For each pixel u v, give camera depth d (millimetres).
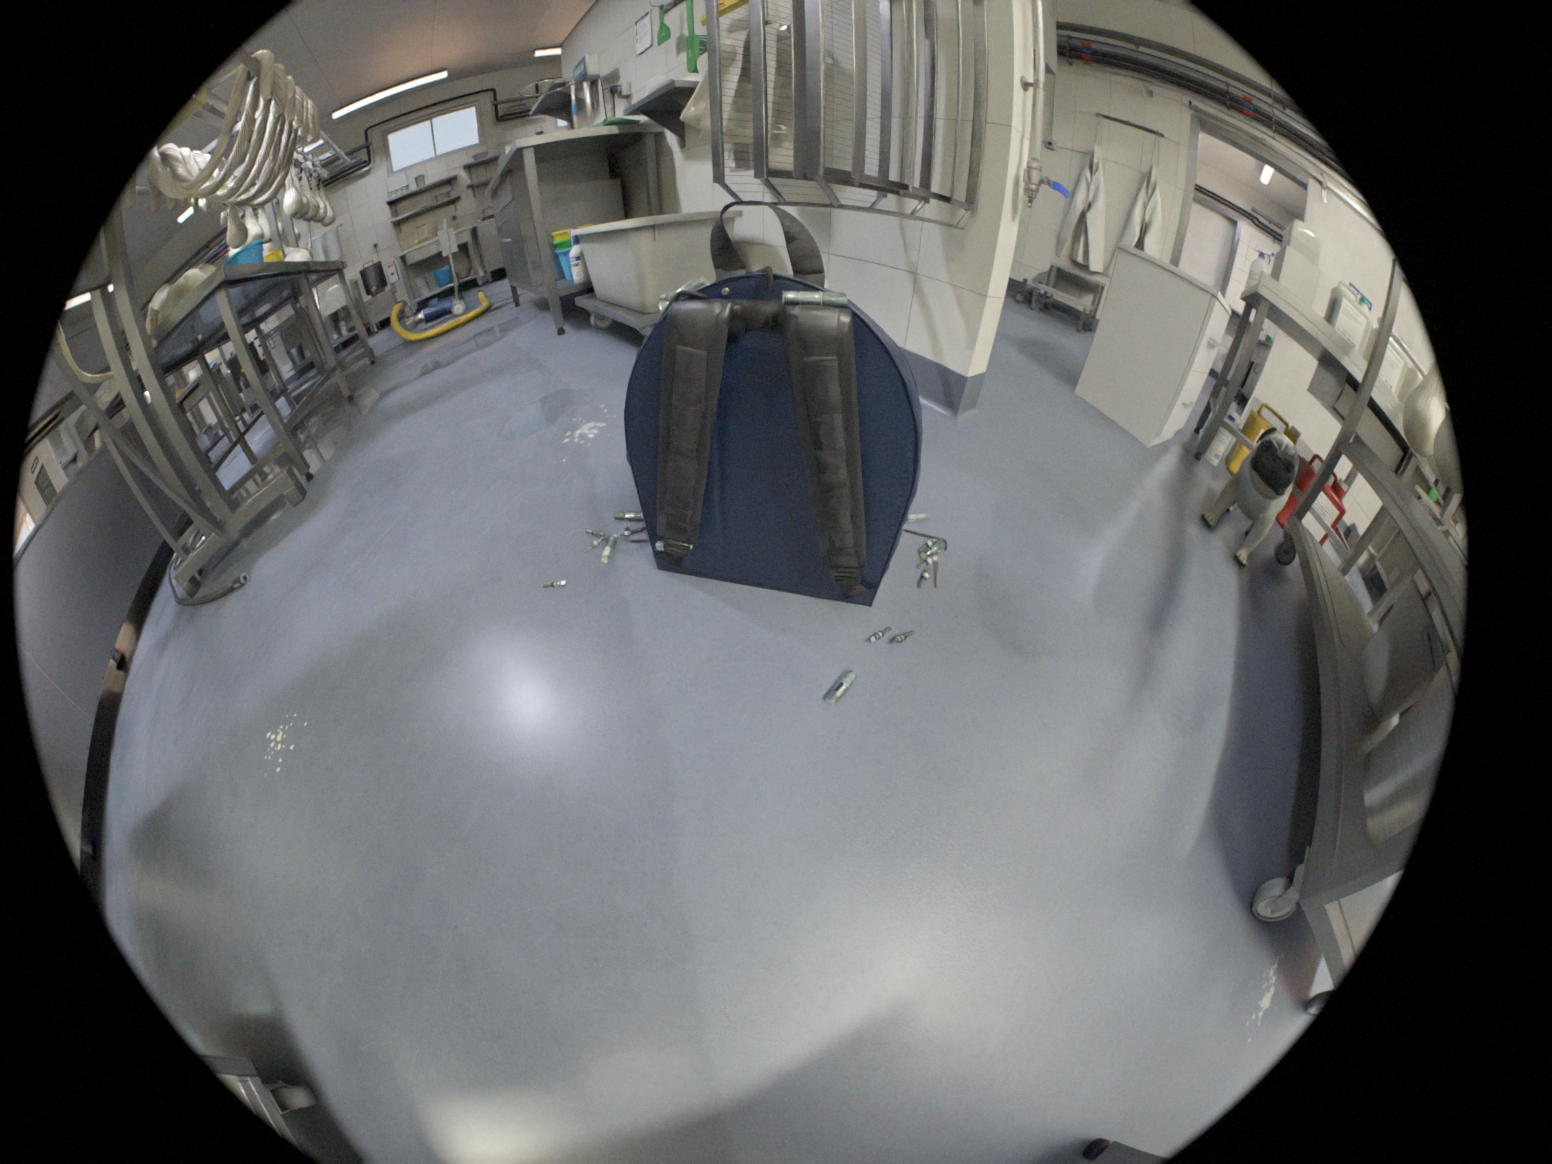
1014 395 1024
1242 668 390
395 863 301
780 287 274
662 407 343
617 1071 183
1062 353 1463
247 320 864
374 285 2971
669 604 554
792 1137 126
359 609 552
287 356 2798
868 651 499
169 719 292
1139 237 1336
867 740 425
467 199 3220
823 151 331
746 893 324
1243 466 494
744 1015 237
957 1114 113
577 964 264
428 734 419
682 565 572
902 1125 119
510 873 322
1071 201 1609
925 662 484
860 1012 230
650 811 380
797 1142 120
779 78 533
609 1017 228
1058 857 302
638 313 1079
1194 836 251
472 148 2700
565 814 373
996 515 661
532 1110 124
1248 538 528
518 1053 177
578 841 354
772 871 338
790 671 485
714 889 327
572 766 409
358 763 376
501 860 330
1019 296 2252
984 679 461
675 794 393
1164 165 748
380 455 931
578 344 1335
